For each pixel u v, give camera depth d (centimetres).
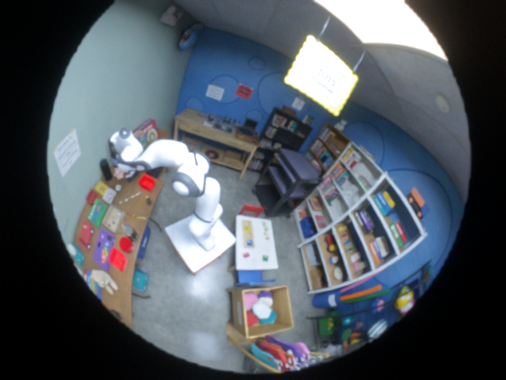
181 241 72.1
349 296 65.3
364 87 107.3
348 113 212.5
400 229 63.1
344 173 169.0
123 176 76.4
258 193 231.8
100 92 34.3
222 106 228.3
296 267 153.9
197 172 46.1
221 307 76.1
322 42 77.4
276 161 291.7
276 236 191.8
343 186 184.2
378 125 144.9
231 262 131.6
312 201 217.2
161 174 165.1
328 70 59.5
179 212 152.6
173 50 108.3
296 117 253.6
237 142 212.6
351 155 164.9
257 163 291.1
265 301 74.8
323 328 48.1
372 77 73.7
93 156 44.0
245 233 125.6
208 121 199.1
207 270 110.1
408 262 37.9
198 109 225.2
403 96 52.3
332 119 255.0
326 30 55.6
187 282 86.3
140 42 48.1
